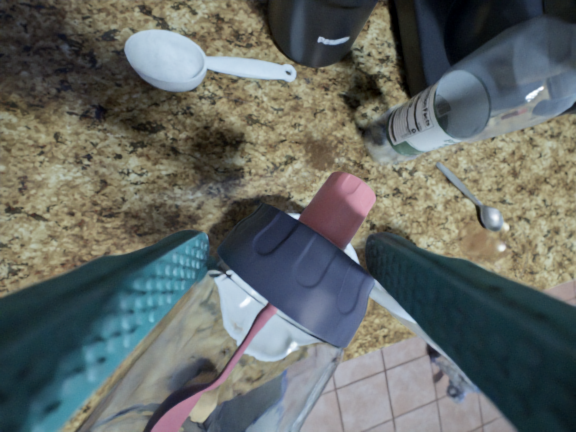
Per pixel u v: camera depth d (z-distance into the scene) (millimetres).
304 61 251
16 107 212
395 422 1393
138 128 234
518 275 350
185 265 74
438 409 1460
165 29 235
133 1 228
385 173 295
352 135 283
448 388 1320
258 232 79
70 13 218
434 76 258
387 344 307
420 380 1419
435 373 1441
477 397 1521
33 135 216
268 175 264
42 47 214
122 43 228
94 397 236
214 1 244
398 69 293
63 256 225
